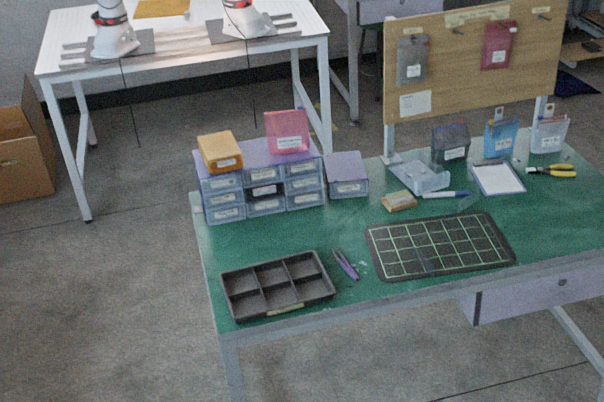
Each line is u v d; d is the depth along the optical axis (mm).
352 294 1679
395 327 2608
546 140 2114
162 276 2939
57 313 2794
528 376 2380
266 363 2504
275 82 4437
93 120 4168
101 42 2837
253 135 3888
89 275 2977
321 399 2356
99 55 2850
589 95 4015
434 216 1910
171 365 2526
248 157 1943
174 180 3556
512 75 2105
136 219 3295
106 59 2840
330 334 2600
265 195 1955
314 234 1883
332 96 4221
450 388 2358
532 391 2325
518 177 2043
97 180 3605
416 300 1700
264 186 1993
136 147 3864
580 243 1779
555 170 2061
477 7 1947
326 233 1883
